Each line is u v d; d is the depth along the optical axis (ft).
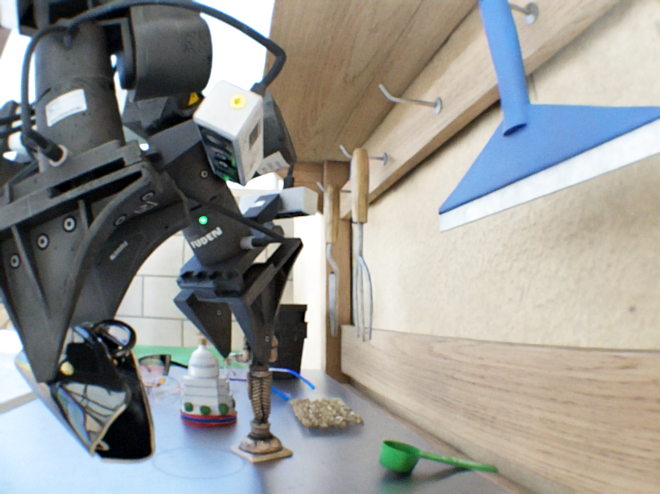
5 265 0.562
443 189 1.841
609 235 0.880
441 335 1.811
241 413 1.806
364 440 1.422
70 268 0.583
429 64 1.948
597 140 0.637
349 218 3.308
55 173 0.595
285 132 1.146
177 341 6.407
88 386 0.573
